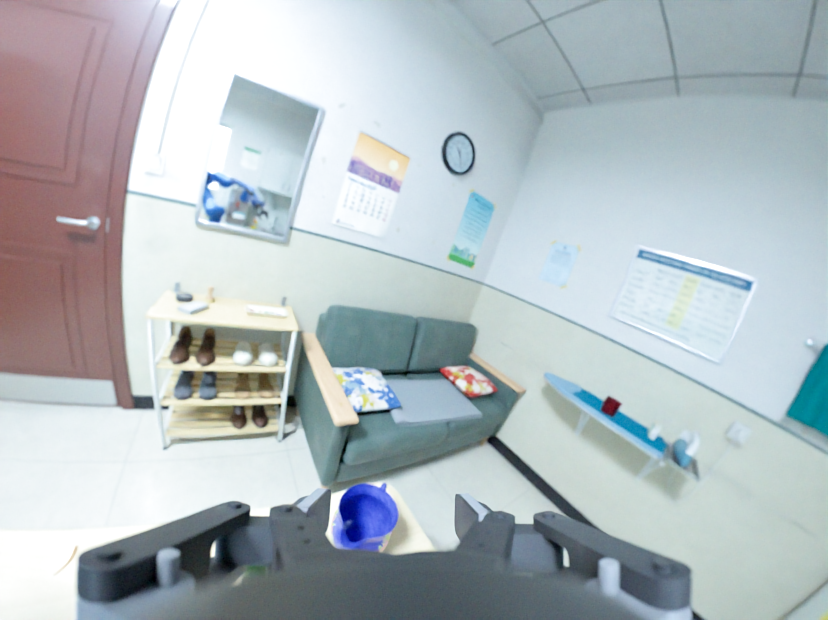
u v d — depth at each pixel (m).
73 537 0.176
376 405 1.172
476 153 1.580
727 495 0.733
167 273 0.942
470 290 2.096
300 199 1.156
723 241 0.878
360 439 1.013
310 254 1.298
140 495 0.701
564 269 1.598
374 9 0.890
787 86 0.493
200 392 1.001
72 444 0.686
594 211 1.444
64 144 0.516
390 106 1.173
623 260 1.296
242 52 0.739
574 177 1.554
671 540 0.868
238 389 1.152
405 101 1.198
